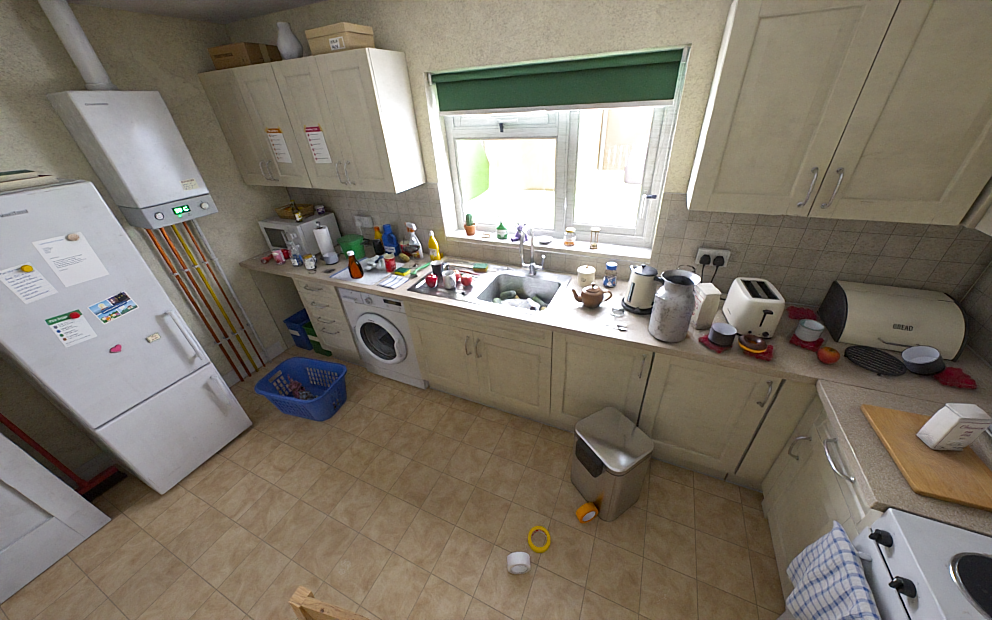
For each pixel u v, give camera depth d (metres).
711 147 1.333
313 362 2.604
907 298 1.439
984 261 1.402
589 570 1.582
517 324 1.868
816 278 1.672
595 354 1.753
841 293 1.514
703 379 1.571
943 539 0.842
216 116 2.387
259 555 1.712
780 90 1.177
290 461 2.163
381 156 1.988
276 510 1.901
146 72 2.049
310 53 2.195
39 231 1.414
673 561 1.594
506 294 2.218
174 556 1.729
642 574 1.558
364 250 2.641
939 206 1.159
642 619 1.426
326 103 1.960
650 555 1.620
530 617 1.451
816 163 1.232
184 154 2.062
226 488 2.030
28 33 1.661
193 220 2.342
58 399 1.587
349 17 1.976
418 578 1.592
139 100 1.850
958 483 0.939
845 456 1.151
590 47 1.587
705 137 1.331
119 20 1.917
